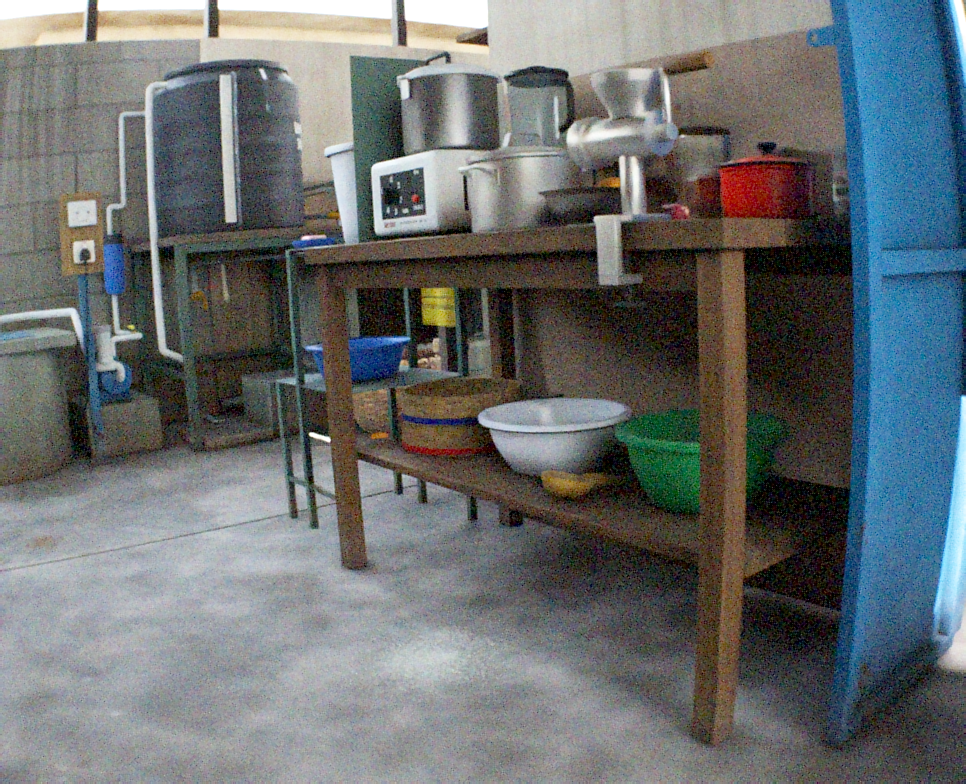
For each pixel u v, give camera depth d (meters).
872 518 1.156
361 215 2.275
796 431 1.793
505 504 1.730
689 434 1.738
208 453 3.676
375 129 2.272
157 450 3.779
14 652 1.678
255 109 3.730
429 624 1.864
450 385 2.346
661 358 2.080
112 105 4.053
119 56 4.032
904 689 1.333
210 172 3.702
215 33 4.379
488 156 1.581
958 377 1.364
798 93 1.654
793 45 1.638
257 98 3.734
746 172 1.343
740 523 1.248
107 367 3.581
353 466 2.191
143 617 1.918
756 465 1.490
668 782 1.206
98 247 3.465
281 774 1.279
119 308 4.206
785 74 1.670
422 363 3.788
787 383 1.796
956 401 1.367
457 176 1.984
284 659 1.707
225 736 1.394
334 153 2.381
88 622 1.876
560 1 2.158
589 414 2.044
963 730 1.172
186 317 3.623
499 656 1.692
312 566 2.256
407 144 2.091
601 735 1.366
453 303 2.578
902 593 1.314
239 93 3.685
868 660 1.270
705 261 1.192
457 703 1.509
